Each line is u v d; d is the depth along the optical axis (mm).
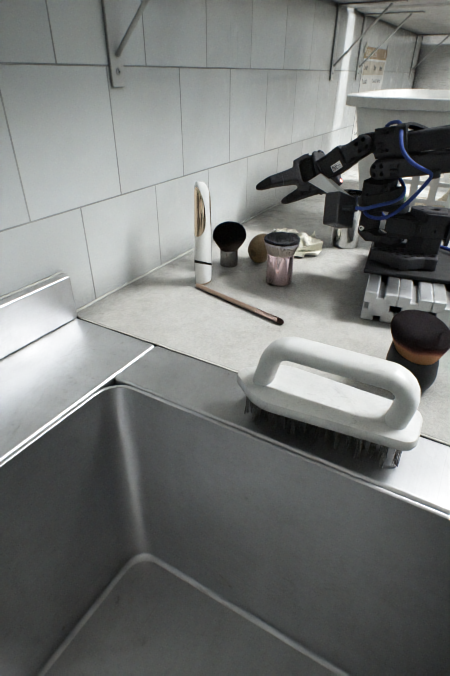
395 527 343
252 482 408
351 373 336
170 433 440
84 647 481
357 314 579
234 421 400
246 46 759
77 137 507
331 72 1121
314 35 984
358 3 1026
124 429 471
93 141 529
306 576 426
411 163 507
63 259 538
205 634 492
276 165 997
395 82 1754
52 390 437
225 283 661
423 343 394
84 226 553
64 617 475
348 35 1166
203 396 430
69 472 428
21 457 371
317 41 1006
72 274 557
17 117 439
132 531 547
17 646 422
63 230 526
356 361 337
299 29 913
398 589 370
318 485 367
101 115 529
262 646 483
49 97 463
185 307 592
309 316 573
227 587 510
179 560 541
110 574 535
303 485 376
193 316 571
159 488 494
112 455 480
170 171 672
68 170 509
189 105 668
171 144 657
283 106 946
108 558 523
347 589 404
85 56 487
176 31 601
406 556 350
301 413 358
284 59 892
